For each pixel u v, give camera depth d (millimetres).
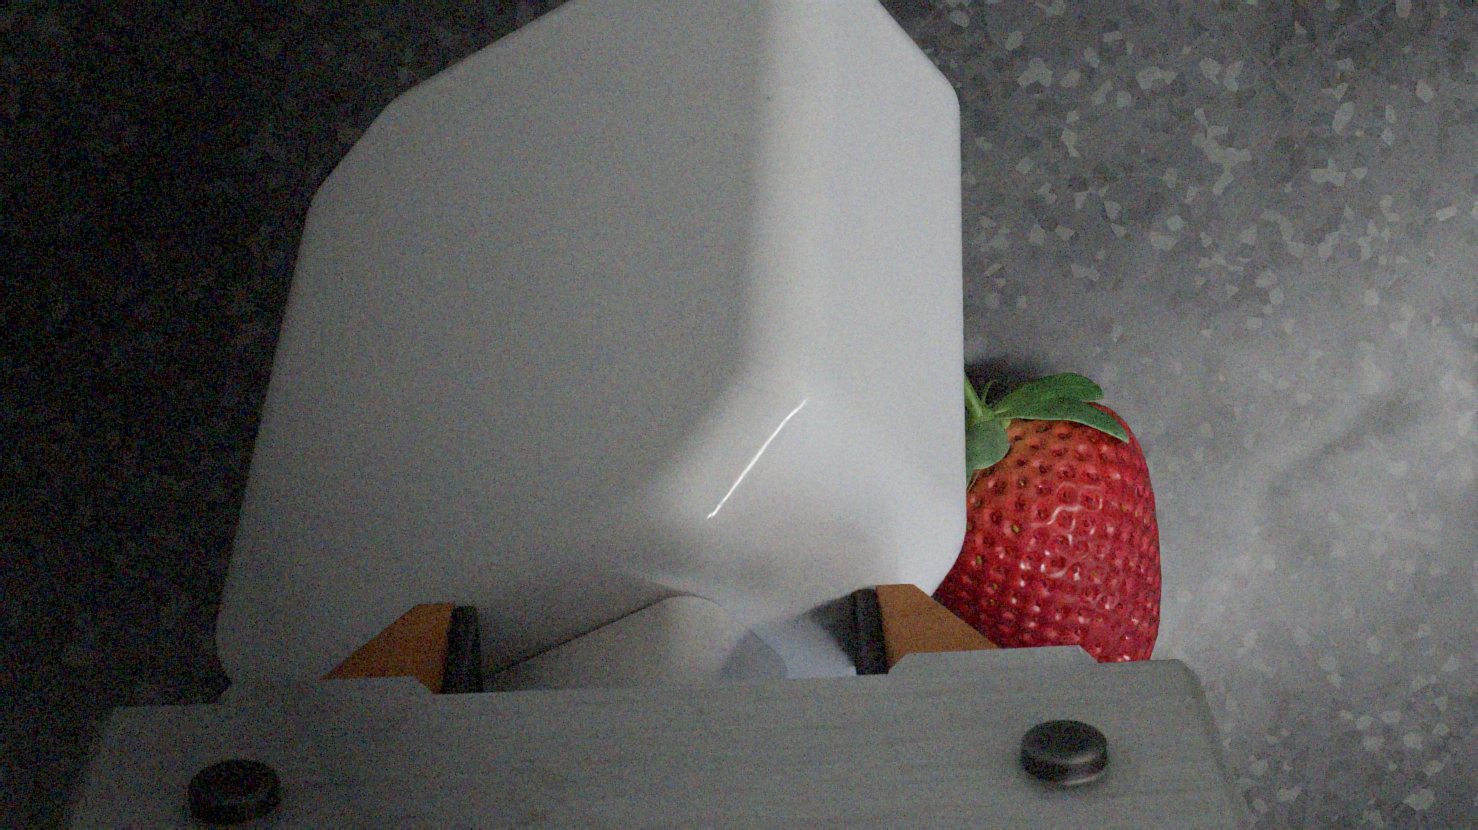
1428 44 430
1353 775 423
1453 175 430
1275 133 424
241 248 387
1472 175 431
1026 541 374
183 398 384
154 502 383
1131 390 417
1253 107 423
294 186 389
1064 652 219
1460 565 428
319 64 390
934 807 181
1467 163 431
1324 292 425
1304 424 423
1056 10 416
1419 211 429
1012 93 414
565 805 179
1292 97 424
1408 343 427
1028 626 383
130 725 186
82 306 381
